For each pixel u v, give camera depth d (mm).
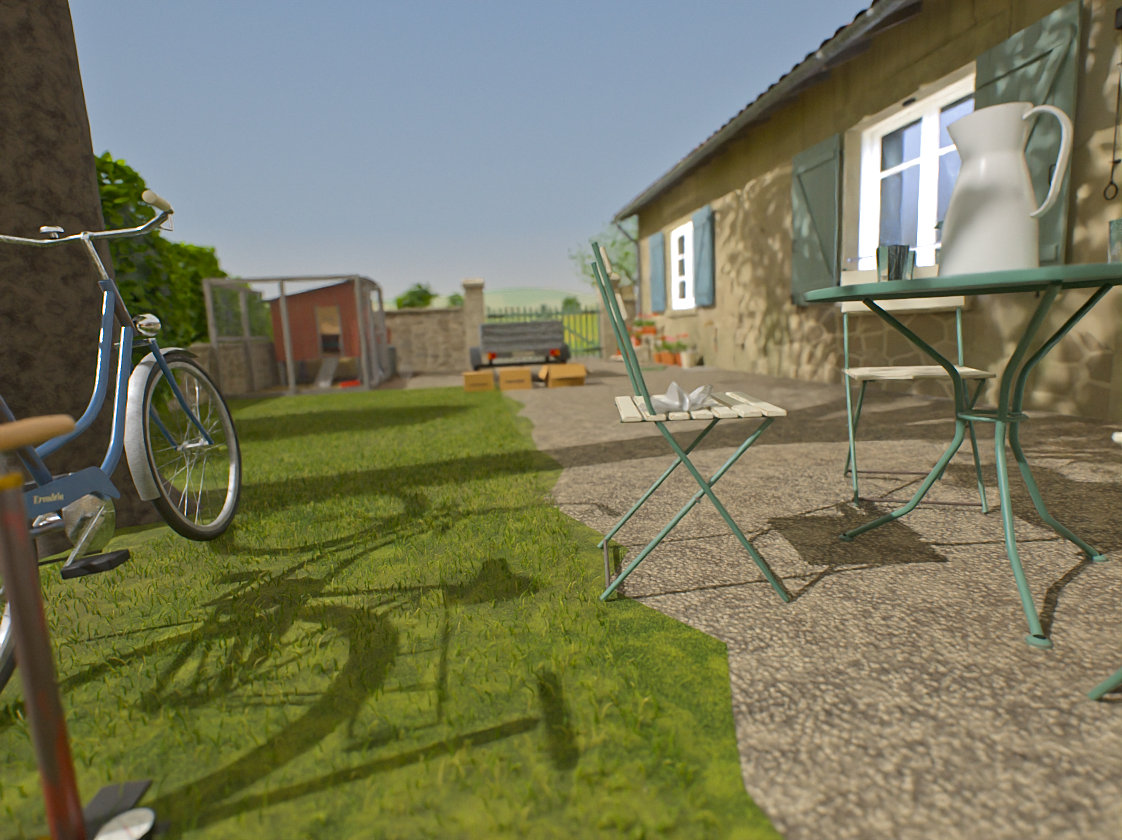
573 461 2854
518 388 6616
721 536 1751
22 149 1927
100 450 2122
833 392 5001
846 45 4490
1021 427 3138
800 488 2208
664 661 1110
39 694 697
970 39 3904
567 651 1161
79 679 1147
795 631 1197
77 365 2068
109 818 782
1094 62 3172
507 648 1183
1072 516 1773
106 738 967
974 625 1186
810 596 1345
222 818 791
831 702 970
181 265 7816
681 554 1629
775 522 1850
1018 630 1160
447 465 2874
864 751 858
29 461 1232
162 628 1341
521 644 1195
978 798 765
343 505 2277
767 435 3263
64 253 2029
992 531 1685
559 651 1162
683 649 1147
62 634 1336
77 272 2062
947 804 758
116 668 1180
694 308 8893
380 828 762
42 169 1963
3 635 1097
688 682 1041
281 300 7089
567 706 991
